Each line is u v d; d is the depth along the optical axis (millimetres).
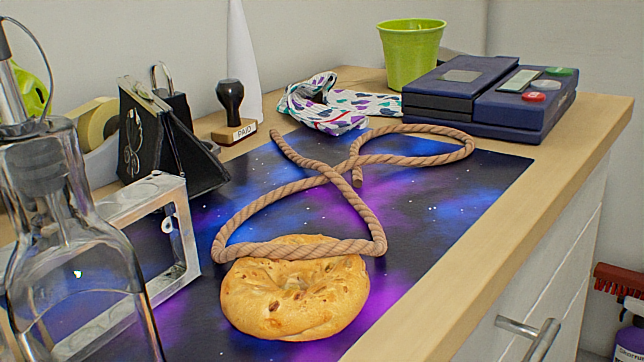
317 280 327
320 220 428
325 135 603
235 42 604
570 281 663
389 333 307
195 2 655
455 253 376
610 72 1229
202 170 474
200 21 666
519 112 535
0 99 175
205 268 377
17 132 179
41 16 519
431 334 304
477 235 396
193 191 469
